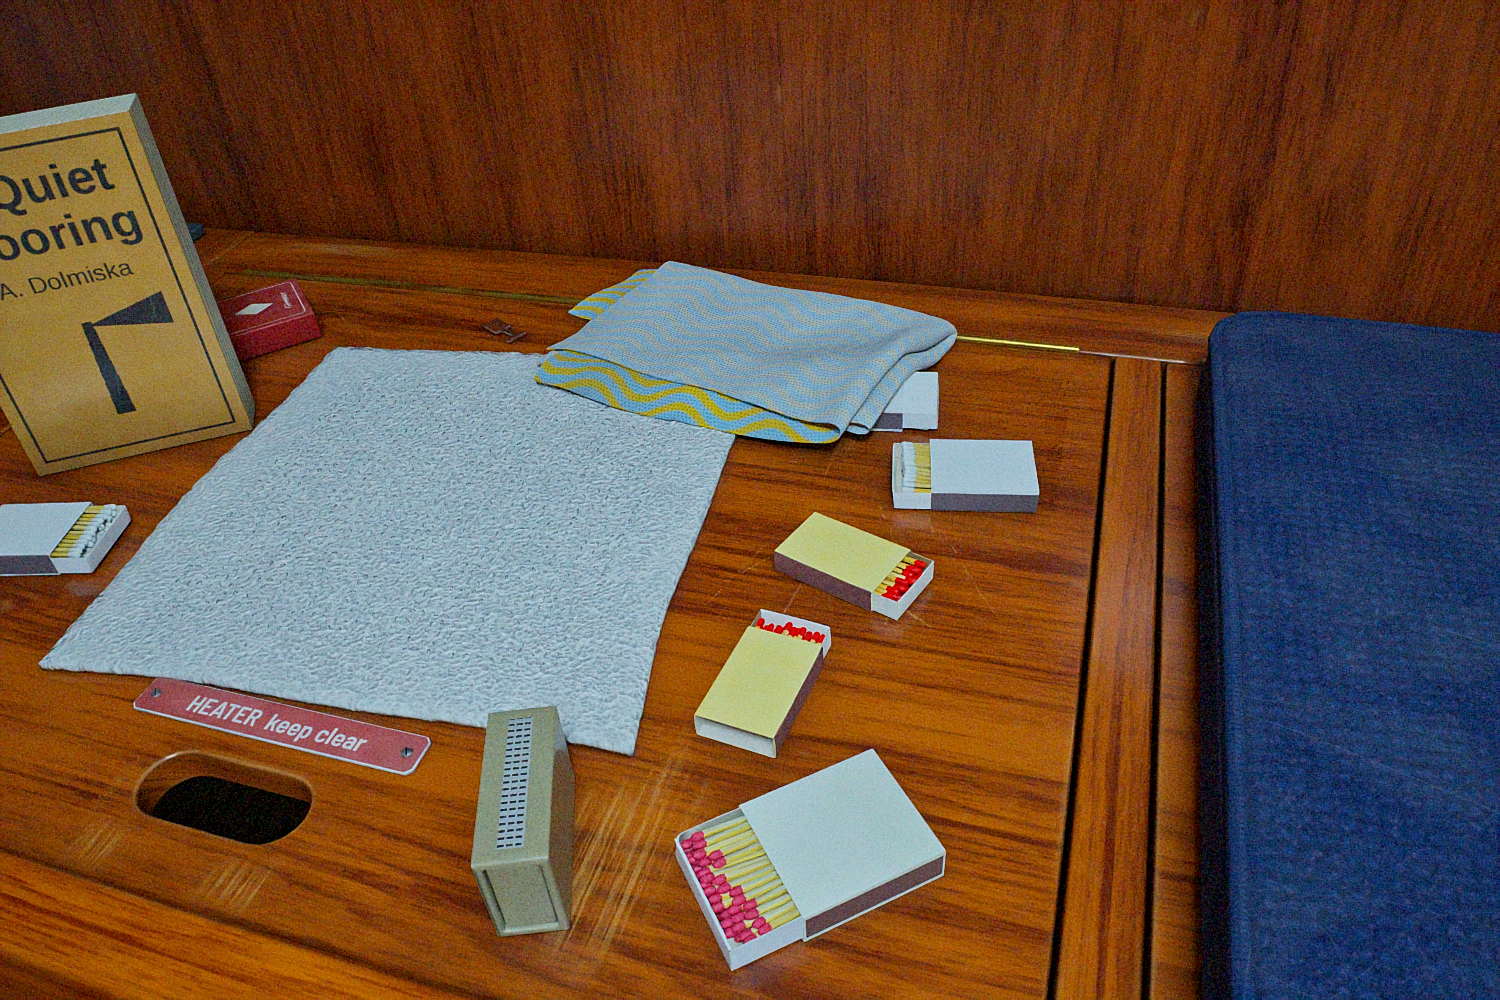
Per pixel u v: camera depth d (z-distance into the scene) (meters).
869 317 0.692
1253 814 0.355
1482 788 0.350
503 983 0.372
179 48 0.820
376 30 0.764
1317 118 0.623
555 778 0.392
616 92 0.741
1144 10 0.616
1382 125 0.615
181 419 0.640
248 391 0.669
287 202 0.880
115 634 0.515
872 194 0.733
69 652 0.505
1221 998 0.325
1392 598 0.423
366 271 0.826
